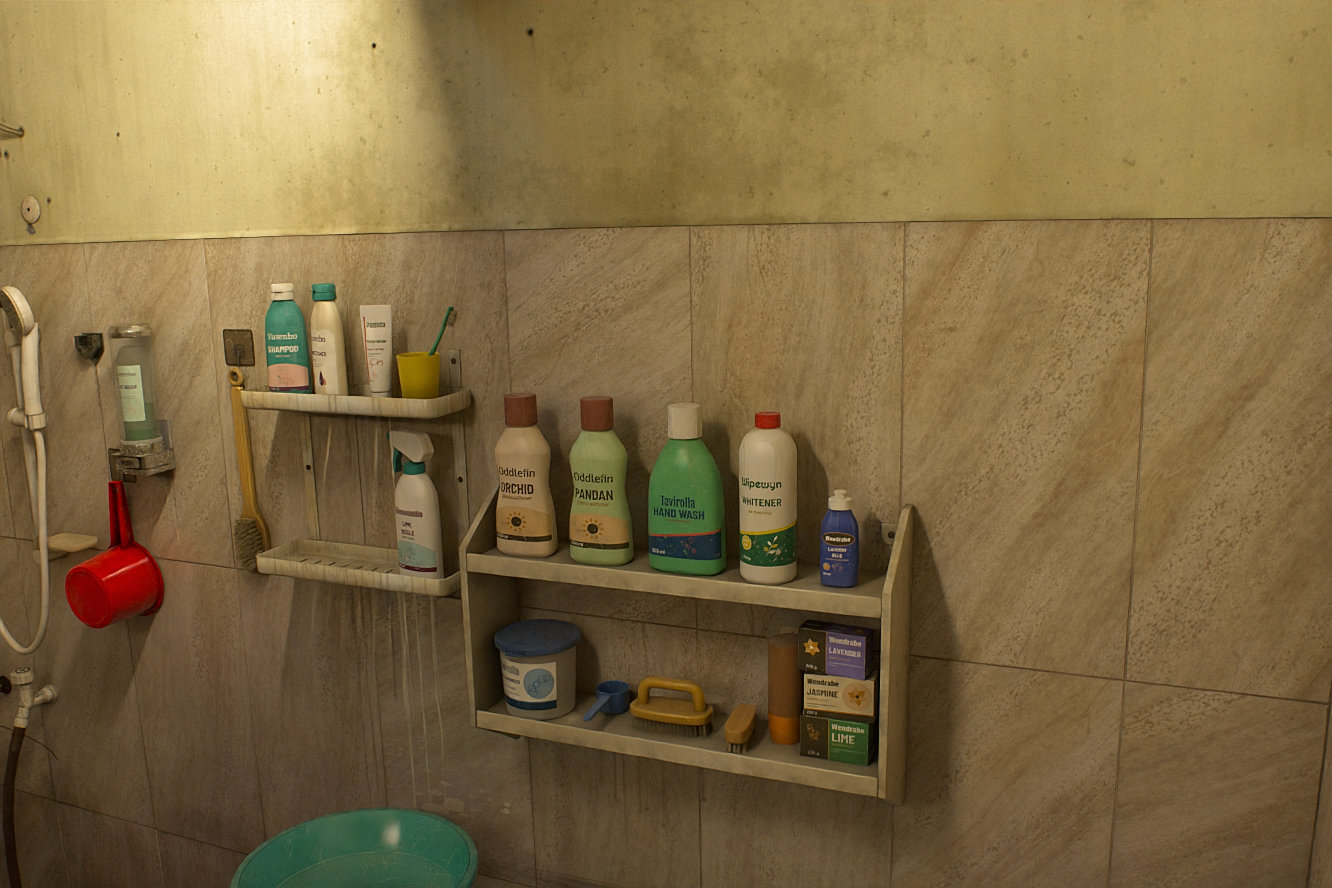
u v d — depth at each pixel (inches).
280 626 80.56
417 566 70.20
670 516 61.87
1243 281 52.34
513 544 66.34
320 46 70.44
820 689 60.79
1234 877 57.59
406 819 75.11
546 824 74.52
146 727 88.49
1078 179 54.71
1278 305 51.94
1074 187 54.85
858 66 57.80
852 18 57.46
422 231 69.76
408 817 75.09
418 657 76.07
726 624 66.47
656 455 66.18
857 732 60.36
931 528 60.55
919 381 59.32
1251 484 53.86
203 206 76.60
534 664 66.17
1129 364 55.06
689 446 61.14
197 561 82.64
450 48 66.86
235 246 75.63
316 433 75.87
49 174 81.89
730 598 59.55
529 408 65.02
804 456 62.62
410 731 77.61
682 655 68.02
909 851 64.61
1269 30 50.22
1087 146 54.25
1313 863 55.09
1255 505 53.96
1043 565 58.57
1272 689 55.18
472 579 66.52
